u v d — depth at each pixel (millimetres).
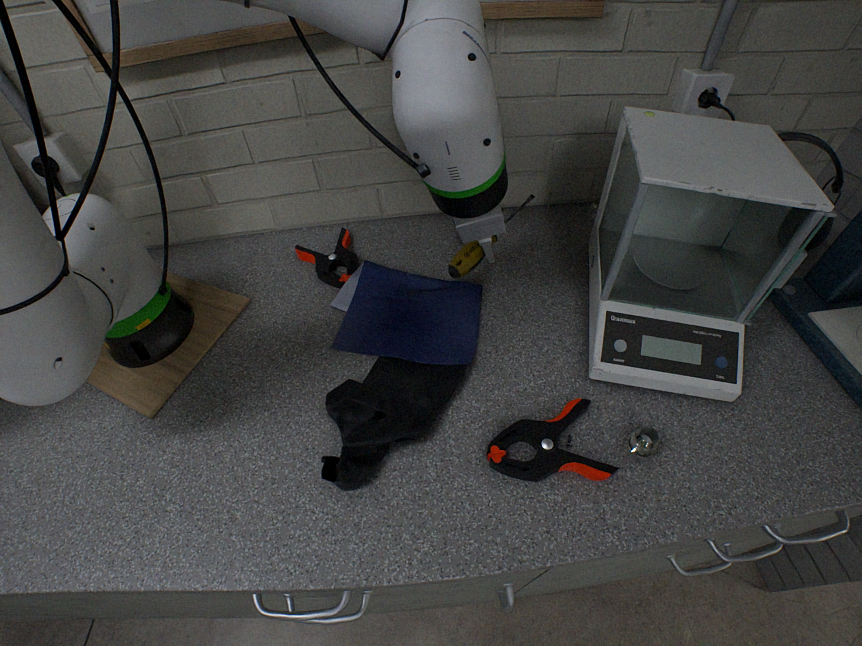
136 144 666
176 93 611
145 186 729
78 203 363
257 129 676
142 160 690
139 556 430
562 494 458
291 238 816
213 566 423
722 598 1036
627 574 904
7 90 554
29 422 559
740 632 977
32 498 479
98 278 444
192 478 495
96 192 724
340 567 421
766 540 809
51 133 628
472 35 368
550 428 499
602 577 857
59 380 382
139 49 541
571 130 721
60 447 529
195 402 572
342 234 787
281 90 631
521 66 630
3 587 409
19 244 296
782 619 985
